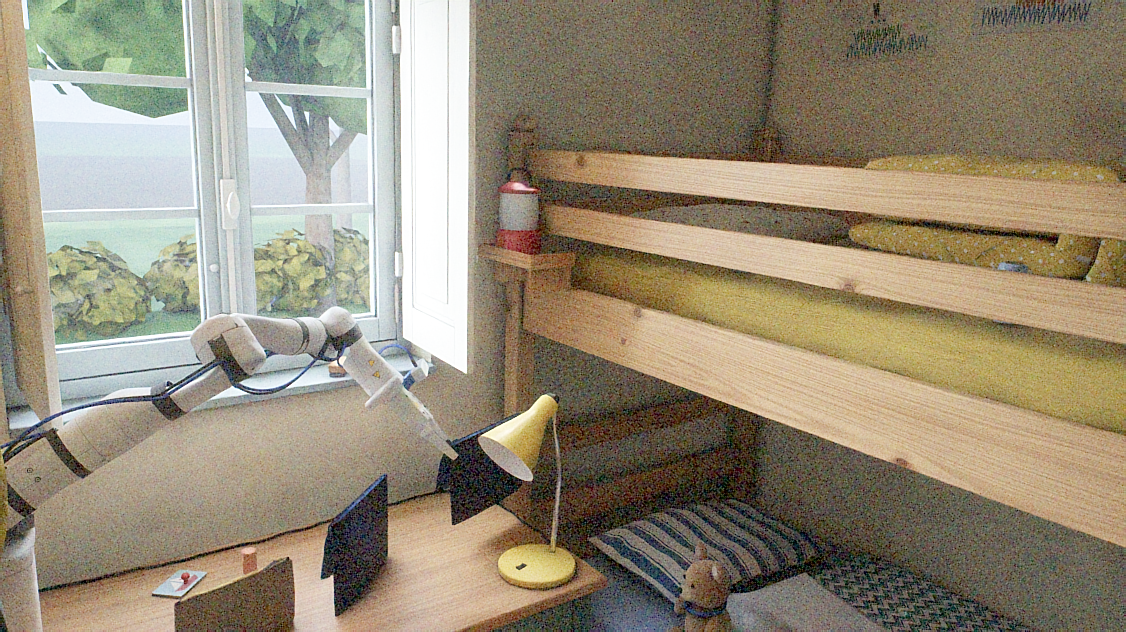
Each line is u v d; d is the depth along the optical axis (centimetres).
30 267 136.6
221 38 178.8
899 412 132.1
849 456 257.3
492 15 205.6
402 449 213.2
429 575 169.6
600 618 214.6
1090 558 204.0
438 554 178.1
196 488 184.4
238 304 191.9
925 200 125.4
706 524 241.3
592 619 217.3
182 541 184.7
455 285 185.9
